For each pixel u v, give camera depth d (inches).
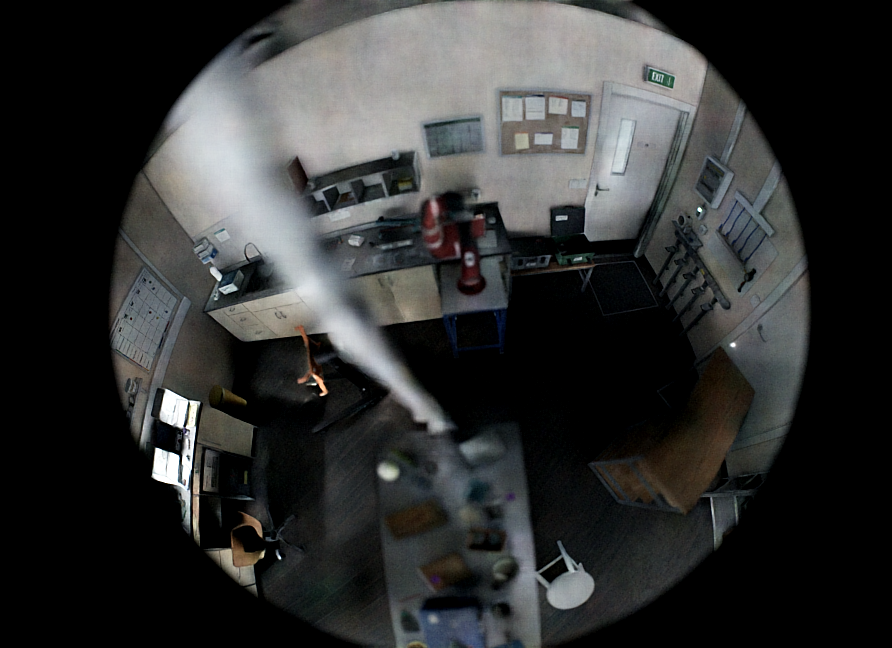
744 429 47.63
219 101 4.49
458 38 42.13
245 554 34.49
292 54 36.56
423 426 85.70
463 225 56.63
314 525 64.56
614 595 39.56
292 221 10.14
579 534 57.26
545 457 74.83
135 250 43.73
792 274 30.53
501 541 38.22
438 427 45.14
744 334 52.65
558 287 111.36
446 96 56.72
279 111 49.61
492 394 89.65
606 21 32.93
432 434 53.26
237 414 86.13
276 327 101.02
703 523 44.56
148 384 46.86
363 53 42.36
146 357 48.09
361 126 60.93
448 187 82.98
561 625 36.64
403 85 52.50
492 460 48.76
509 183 82.93
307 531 62.80
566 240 98.65
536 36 40.88
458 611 25.61
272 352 109.07
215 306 83.69
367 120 59.71
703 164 54.43
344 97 52.15
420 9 34.04
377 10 29.99
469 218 55.91
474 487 45.05
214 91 4.08
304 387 97.52
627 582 41.39
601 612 36.43
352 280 16.81
